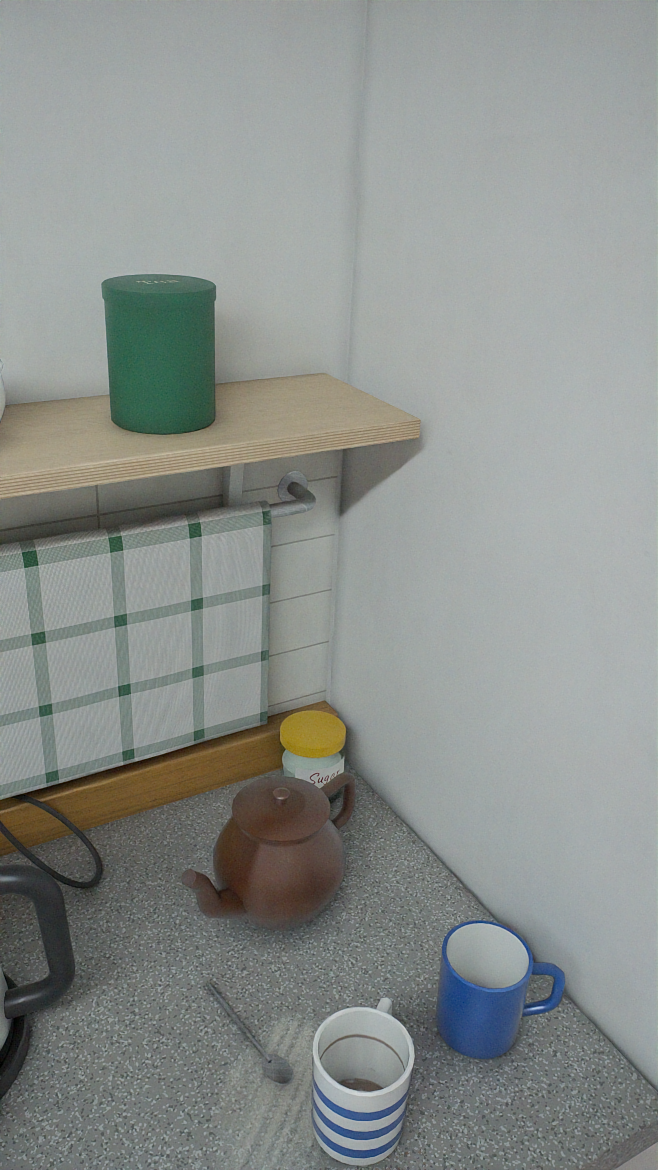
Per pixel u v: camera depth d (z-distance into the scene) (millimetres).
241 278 986
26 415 890
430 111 883
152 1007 911
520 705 936
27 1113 811
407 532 1051
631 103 690
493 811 1010
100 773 1124
